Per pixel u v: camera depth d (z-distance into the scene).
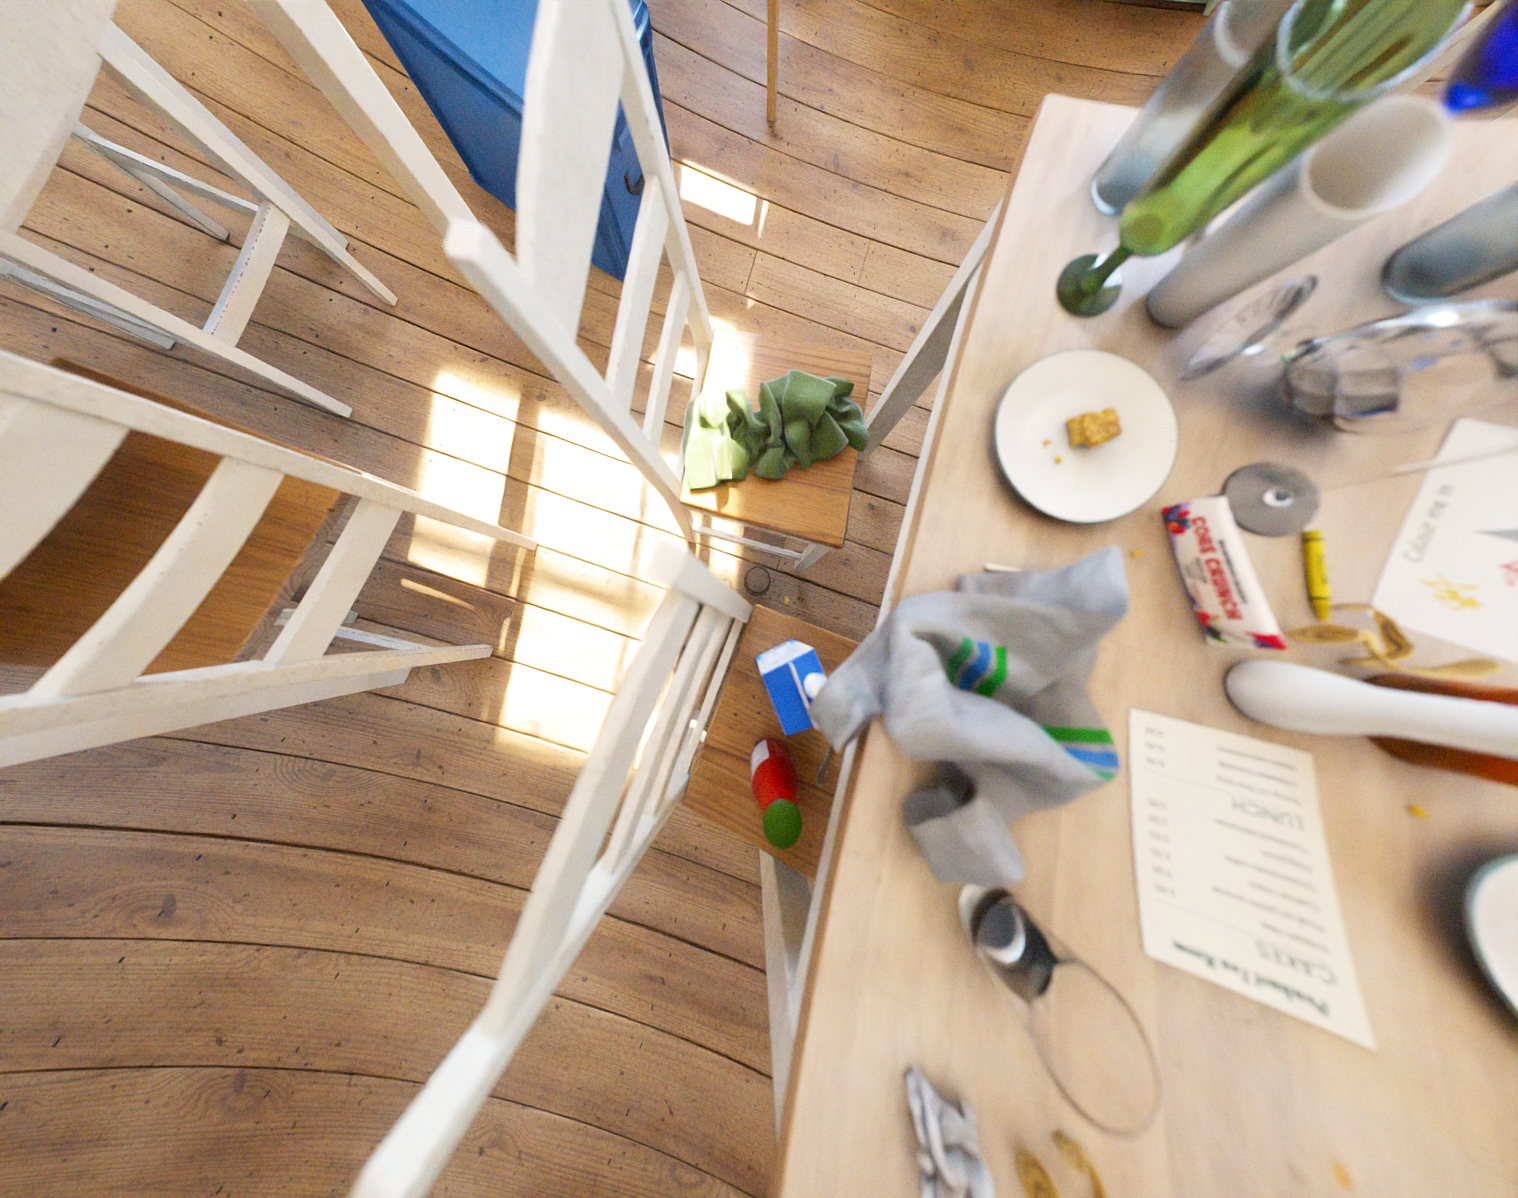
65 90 0.560
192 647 0.660
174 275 1.202
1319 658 0.426
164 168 1.064
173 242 1.213
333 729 1.070
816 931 0.391
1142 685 0.415
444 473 1.167
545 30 0.341
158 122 1.249
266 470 0.581
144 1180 0.977
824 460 0.745
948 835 0.342
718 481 0.699
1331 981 0.389
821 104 1.380
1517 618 0.436
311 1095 0.990
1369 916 0.399
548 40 0.341
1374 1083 0.384
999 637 0.363
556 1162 0.985
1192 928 0.387
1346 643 0.429
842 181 1.353
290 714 1.072
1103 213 0.483
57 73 0.557
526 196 0.329
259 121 1.267
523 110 0.959
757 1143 1.001
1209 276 0.422
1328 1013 0.386
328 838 1.042
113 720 0.688
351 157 1.271
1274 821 0.402
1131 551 0.434
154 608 0.544
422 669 1.095
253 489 0.576
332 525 0.702
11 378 0.432
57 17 0.556
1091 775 0.328
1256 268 0.405
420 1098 0.240
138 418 0.483
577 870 0.296
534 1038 1.005
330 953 1.017
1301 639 0.416
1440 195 0.488
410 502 0.765
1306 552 0.437
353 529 0.711
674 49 1.376
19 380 0.434
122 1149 0.981
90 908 1.022
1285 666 0.399
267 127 1.268
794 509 0.729
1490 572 0.441
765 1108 1.009
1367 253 0.480
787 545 1.185
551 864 0.265
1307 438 0.455
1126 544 0.434
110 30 0.939
